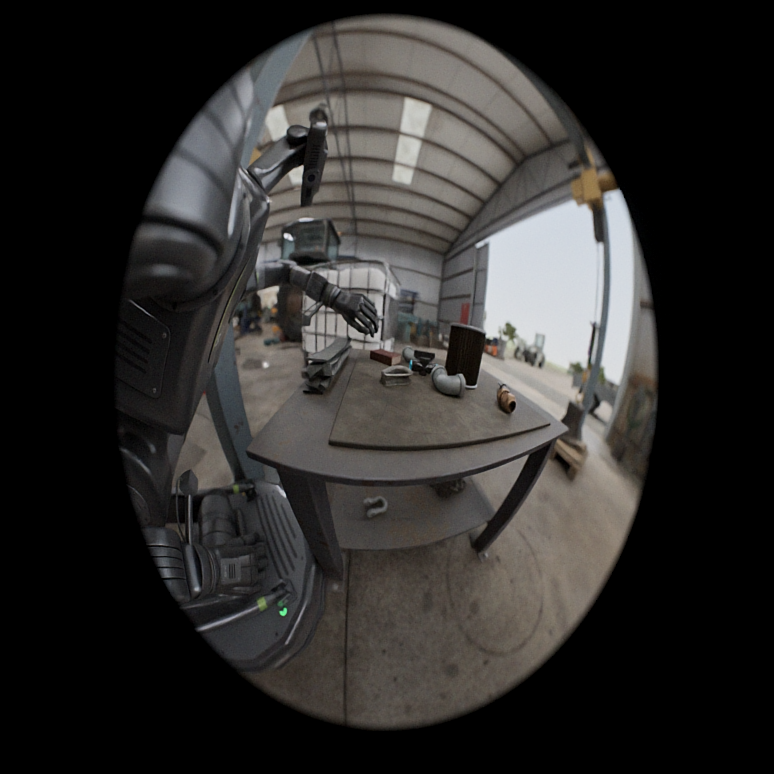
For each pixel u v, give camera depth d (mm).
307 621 132
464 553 432
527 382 3444
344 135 2506
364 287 1309
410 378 398
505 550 382
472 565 377
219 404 336
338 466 152
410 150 3047
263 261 6966
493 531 380
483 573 333
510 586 238
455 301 7408
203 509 131
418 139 2533
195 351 64
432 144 2587
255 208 78
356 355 584
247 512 268
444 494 544
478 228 4835
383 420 230
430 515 471
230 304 133
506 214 3125
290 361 2318
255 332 4769
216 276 60
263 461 131
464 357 385
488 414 274
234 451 395
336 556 285
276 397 1315
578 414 670
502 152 1882
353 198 5133
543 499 526
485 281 5010
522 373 4698
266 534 249
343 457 165
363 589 327
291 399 248
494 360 6198
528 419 258
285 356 2520
